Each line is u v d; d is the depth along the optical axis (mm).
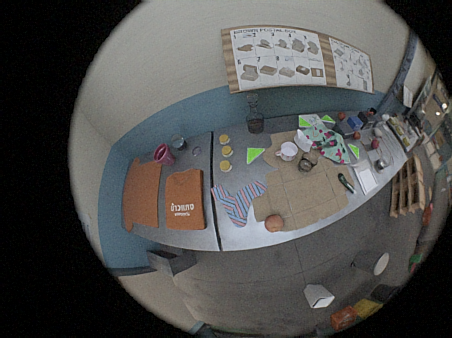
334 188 504
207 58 356
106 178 282
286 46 326
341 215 427
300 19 237
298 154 619
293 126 735
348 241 849
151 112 453
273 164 594
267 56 343
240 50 314
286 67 376
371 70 388
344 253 769
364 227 892
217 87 511
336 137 626
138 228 338
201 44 284
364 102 790
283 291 592
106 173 292
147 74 262
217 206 487
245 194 514
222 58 381
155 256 411
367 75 408
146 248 444
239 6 163
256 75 378
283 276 727
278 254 895
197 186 501
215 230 427
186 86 438
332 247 855
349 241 845
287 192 514
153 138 622
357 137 620
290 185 531
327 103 770
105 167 288
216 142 689
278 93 638
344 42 304
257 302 488
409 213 655
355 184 502
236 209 475
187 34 211
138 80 249
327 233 965
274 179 551
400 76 335
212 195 536
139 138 549
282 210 471
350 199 463
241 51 317
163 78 336
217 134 725
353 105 820
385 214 884
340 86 438
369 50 302
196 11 124
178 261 548
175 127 634
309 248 899
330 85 433
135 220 360
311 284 602
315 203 475
